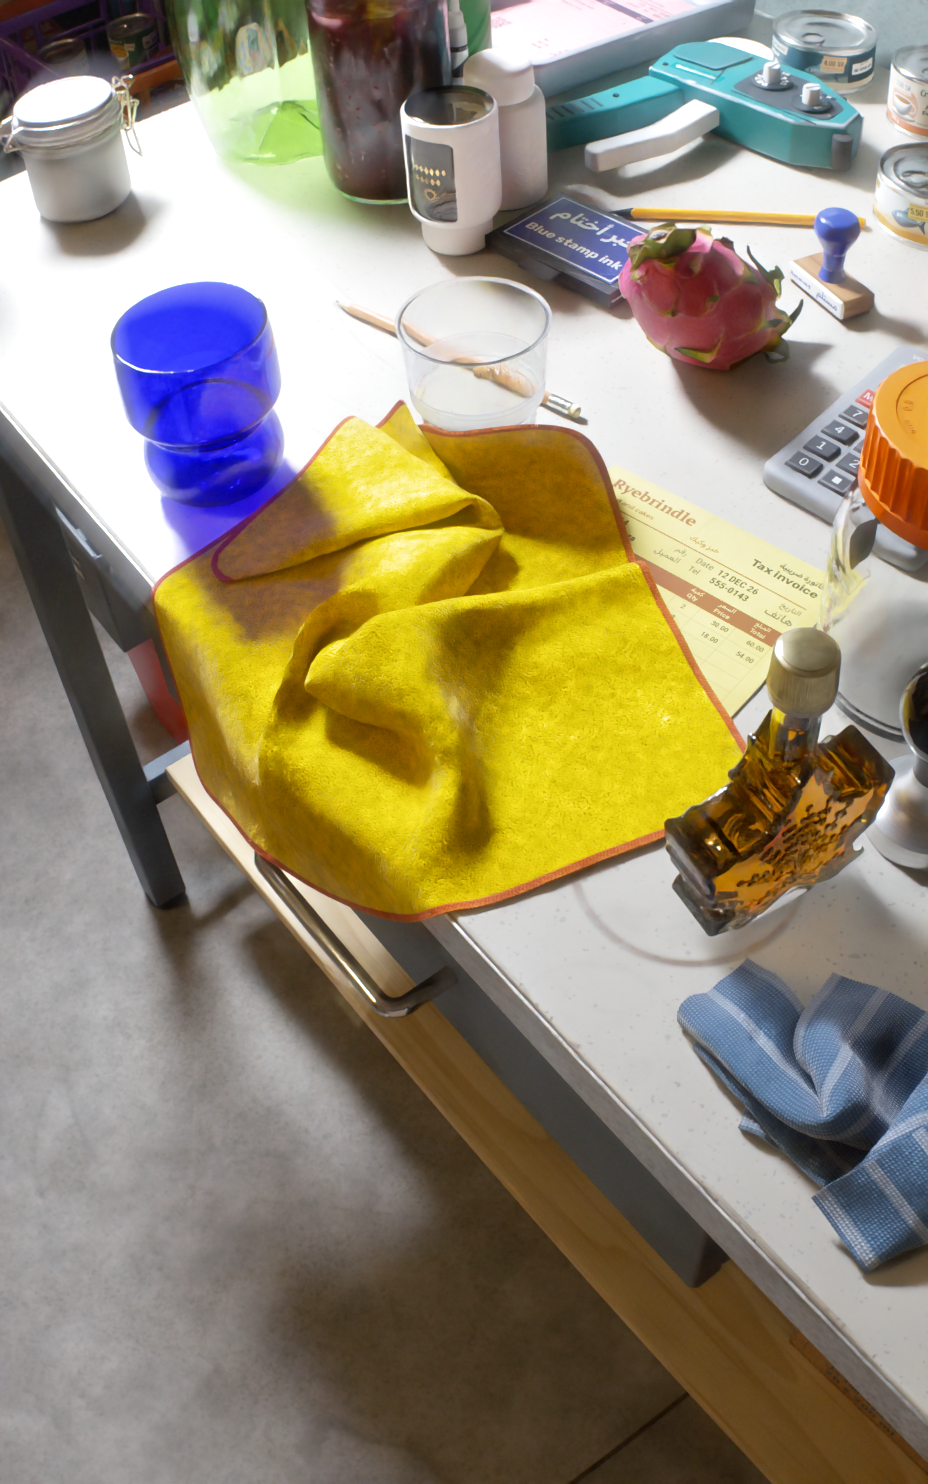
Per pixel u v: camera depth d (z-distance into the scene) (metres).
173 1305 1.356
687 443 0.809
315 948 1.363
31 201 1.036
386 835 0.650
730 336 0.805
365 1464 1.247
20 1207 1.427
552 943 0.612
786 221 0.949
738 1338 1.101
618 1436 1.252
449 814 0.633
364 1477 1.239
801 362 0.853
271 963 1.607
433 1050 1.289
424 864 0.633
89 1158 1.462
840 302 0.866
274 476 0.810
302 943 1.376
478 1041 0.737
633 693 0.692
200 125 1.092
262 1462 1.251
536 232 0.929
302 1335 1.333
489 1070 1.274
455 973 0.708
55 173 0.968
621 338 0.875
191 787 1.492
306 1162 1.453
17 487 1.184
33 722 1.849
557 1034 0.587
